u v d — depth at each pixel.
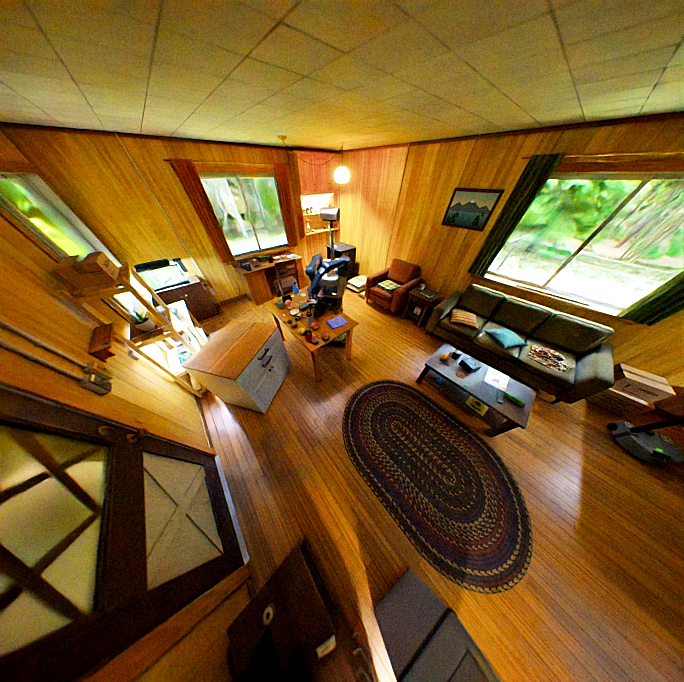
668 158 1.366
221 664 0.740
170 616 0.681
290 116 1.392
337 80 0.860
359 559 1.240
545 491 1.508
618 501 1.463
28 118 1.452
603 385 1.649
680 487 1.529
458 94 1.006
